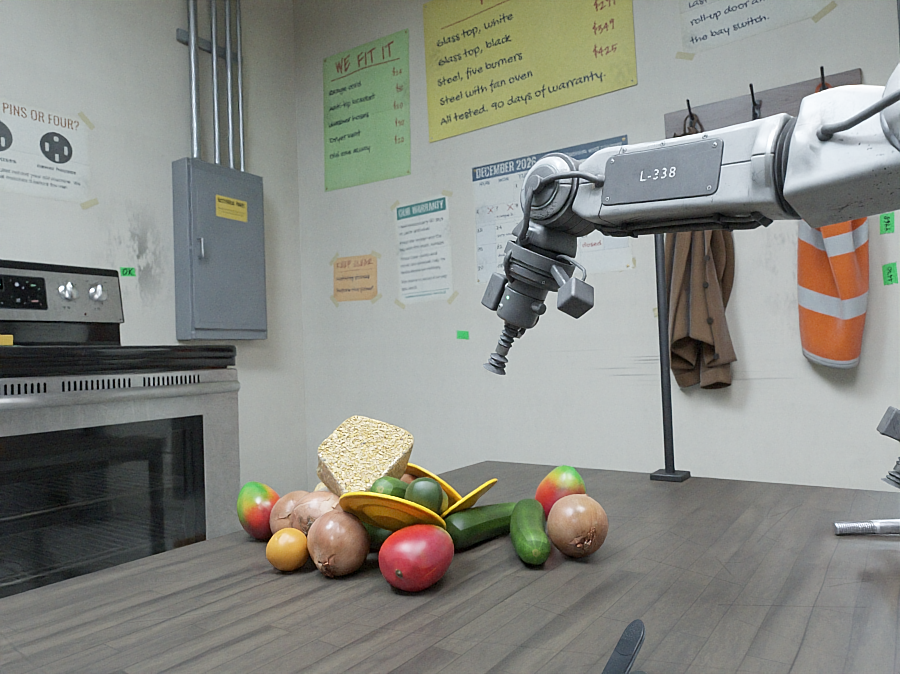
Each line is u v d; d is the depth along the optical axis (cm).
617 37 219.1
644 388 214.2
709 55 203.0
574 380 228.1
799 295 181.0
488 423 247.8
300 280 305.0
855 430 181.0
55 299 188.3
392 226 274.5
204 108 265.3
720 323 186.8
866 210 42.3
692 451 205.6
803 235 178.5
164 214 248.1
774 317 192.5
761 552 77.5
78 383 138.2
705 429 203.4
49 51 215.9
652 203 50.6
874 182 39.3
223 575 76.4
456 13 255.9
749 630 56.5
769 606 61.5
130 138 238.1
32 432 130.3
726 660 51.3
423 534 69.1
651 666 50.7
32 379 130.8
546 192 57.4
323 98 297.4
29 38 210.9
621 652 46.7
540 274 59.6
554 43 232.2
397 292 272.9
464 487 122.0
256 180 273.6
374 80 280.2
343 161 290.3
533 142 237.3
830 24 184.6
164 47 251.4
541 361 235.3
